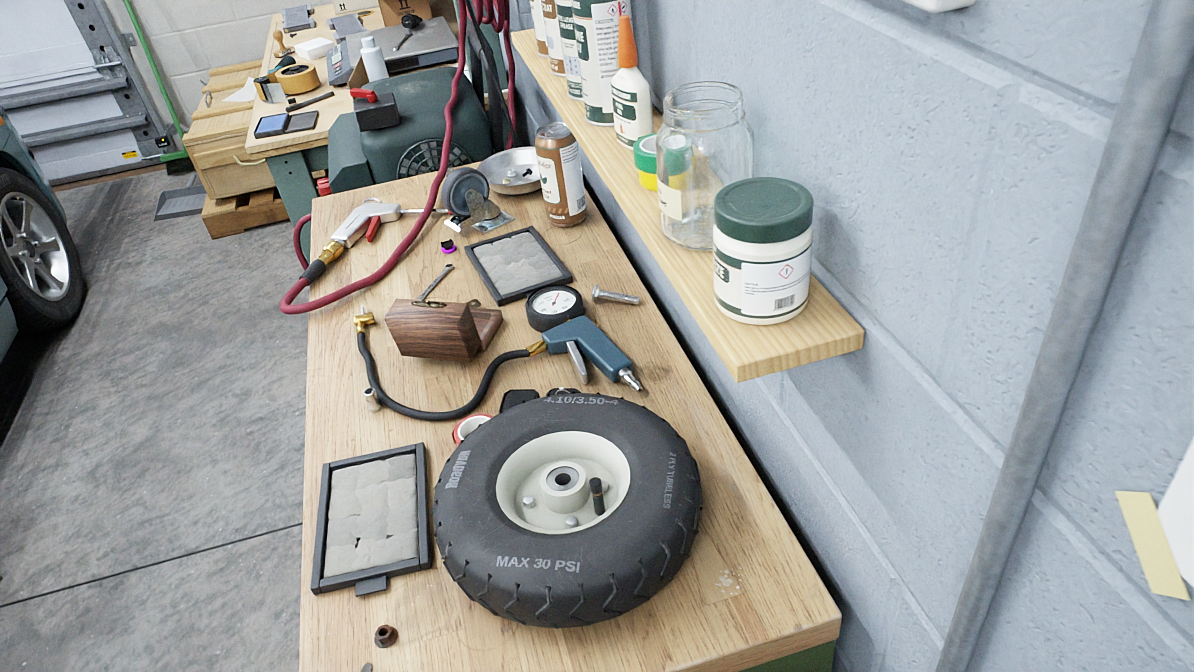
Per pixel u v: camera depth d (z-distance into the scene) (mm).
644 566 661
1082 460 381
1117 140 292
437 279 1167
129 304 3029
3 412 2579
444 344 972
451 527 706
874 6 453
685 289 623
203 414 2456
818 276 614
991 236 403
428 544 776
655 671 657
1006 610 478
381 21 2629
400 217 1344
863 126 495
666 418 891
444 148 1454
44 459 2373
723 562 733
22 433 2482
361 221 1301
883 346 543
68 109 3845
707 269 640
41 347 2860
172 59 3882
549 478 746
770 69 601
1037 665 461
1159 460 336
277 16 2840
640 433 770
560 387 906
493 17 1616
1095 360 356
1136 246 318
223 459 2285
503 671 673
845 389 620
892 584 628
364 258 1249
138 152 4037
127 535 2094
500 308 1098
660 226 702
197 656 1782
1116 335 340
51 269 2985
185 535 2071
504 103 1520
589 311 1069
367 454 883
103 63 3756
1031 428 384
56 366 2754
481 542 686
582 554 664
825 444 687
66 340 2879
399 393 978
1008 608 475
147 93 3866
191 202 3686
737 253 542
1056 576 423
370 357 1026
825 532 741
